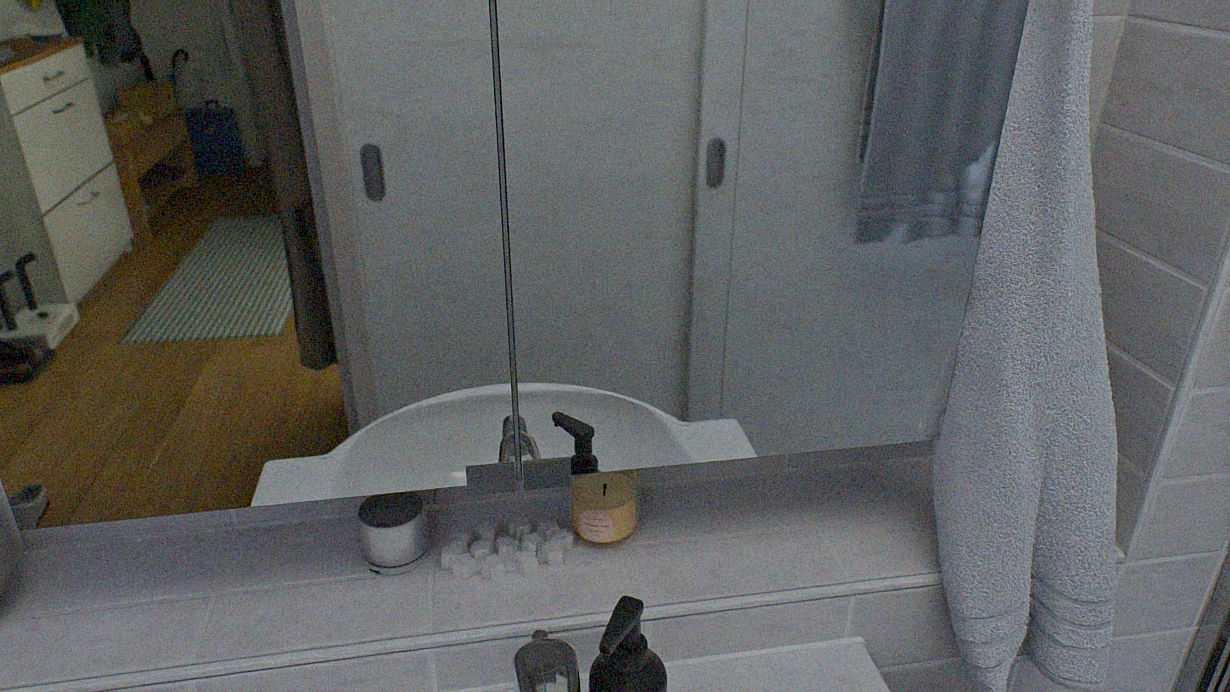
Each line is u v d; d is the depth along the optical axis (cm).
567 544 89.3
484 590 84.3
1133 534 88.3
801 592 84.3
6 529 80.3
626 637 68.8
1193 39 77.0
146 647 78.0
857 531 92.5
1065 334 74.1
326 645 78.2
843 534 92.1
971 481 80.4
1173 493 86.6
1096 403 76.5
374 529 83.9
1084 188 71.5
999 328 76.3
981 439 78.9
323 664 77.8
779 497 97.7
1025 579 80.8
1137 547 89.2
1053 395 75.8
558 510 95.4
